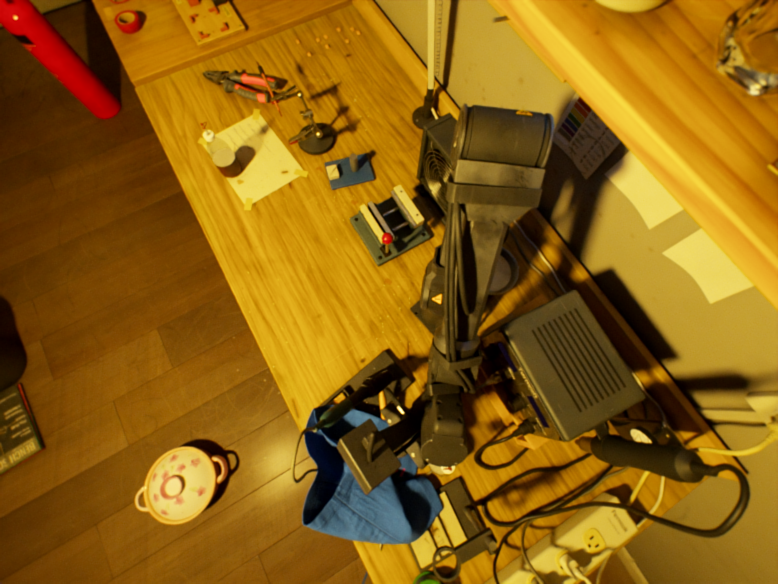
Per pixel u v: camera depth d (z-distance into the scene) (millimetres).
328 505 544
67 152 1715
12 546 1235
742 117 220
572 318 500
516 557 583
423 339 686
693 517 785
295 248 736
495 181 330
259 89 857
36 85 1830
